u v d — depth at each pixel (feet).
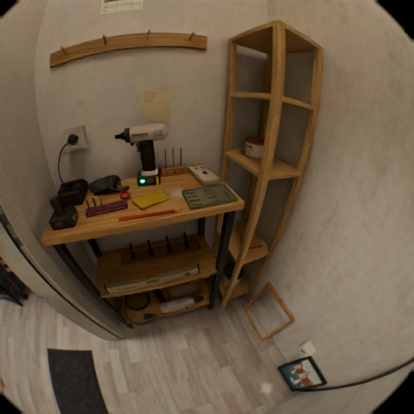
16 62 0.444
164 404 1.476
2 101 0.505
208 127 2.058
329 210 1.493
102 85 1.341
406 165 0.548
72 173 1.750
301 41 0.857
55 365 1.500
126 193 1.619
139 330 2.837
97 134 1.635
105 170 1.911
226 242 2.011
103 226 1.303
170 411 1.343
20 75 0.609
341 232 1.355
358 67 0.633
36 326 2.109
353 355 0.818
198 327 2.999
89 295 2.040
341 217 1.345
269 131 1.308
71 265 1.422
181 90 1.681
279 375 1.877
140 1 0.790
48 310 2.633
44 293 1.212
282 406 1.097
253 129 2.271
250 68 1.706
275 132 1.297
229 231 1.909
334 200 1.412
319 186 1.583
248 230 1.962
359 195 1.104
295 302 2.088
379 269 0.860
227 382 1.929
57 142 1.467
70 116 1.381
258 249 2.593
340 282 1.338
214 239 3.145
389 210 0.785
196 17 1.121
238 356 2.405
